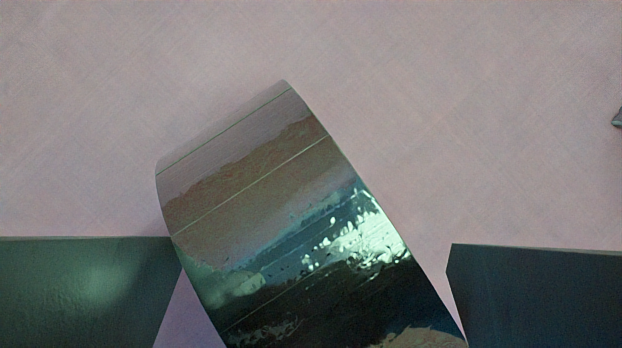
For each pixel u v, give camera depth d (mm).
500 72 235
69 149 223
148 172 227
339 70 229
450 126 236
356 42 229
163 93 224
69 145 223
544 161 241
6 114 220
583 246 247
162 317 121
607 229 247
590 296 65
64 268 73
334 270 111
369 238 112
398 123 234
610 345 60
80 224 227
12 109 220
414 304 112
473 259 114
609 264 61
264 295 112
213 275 114
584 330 66
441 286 243
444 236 241
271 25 225
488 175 240
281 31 226
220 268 114
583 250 81
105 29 220
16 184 223
